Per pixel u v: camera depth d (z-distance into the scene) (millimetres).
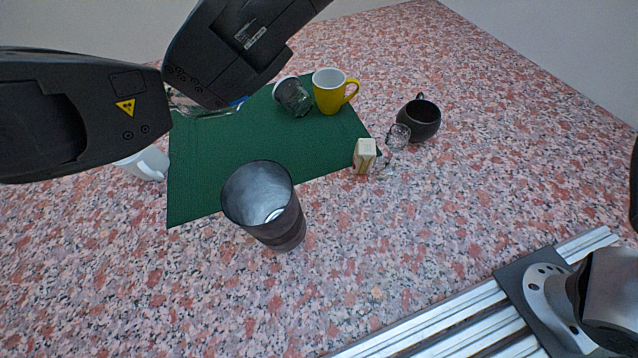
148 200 512
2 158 125
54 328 383
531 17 683
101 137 167
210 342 363
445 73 707
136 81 178
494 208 462
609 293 245
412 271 406
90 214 500
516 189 482
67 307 400
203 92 229
